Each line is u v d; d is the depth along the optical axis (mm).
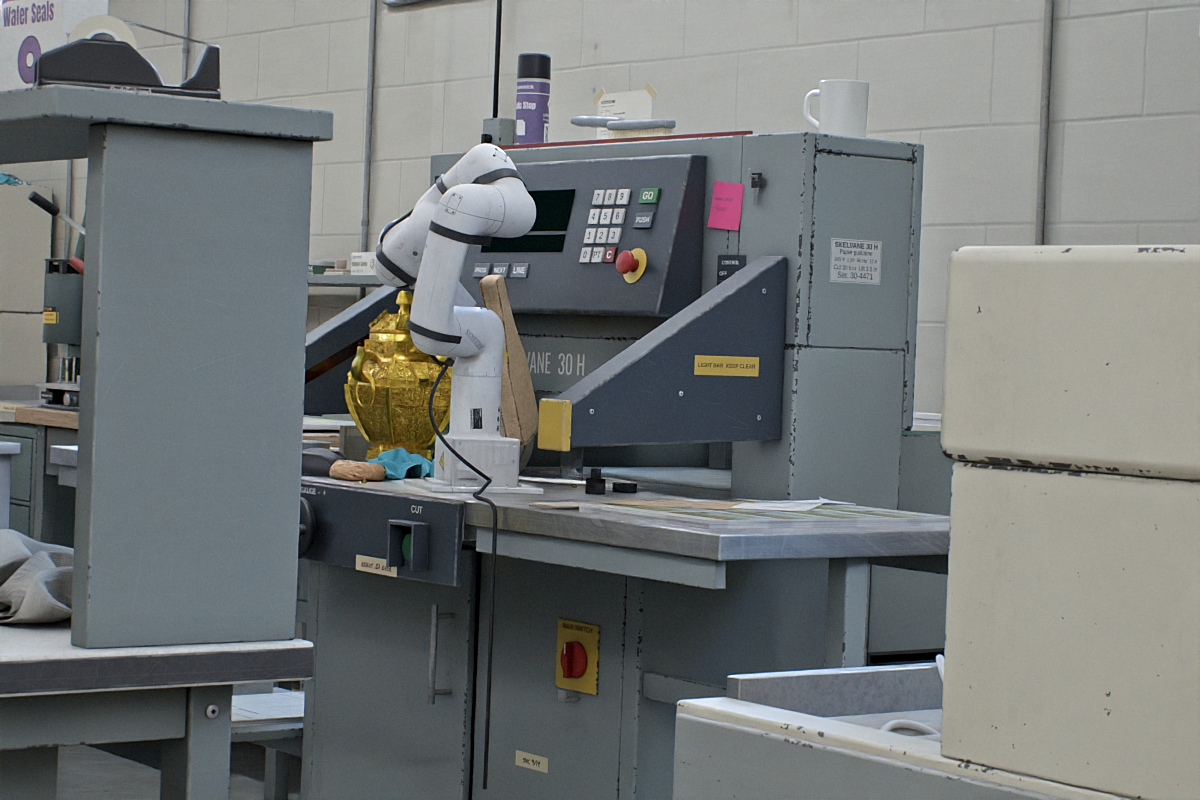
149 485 2059
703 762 1989
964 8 5346
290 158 2125
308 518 4131
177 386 2071
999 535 1760
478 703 4313
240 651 2097
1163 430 1639
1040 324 1725
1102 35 5042
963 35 5347
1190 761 1624
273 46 7640
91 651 2022
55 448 4990
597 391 3882
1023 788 1737
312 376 4703
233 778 6588
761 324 4072
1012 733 1746
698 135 4368
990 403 1761
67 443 7167
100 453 2033
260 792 6406
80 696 2069
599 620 4050
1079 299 1698
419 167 6992
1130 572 1666
